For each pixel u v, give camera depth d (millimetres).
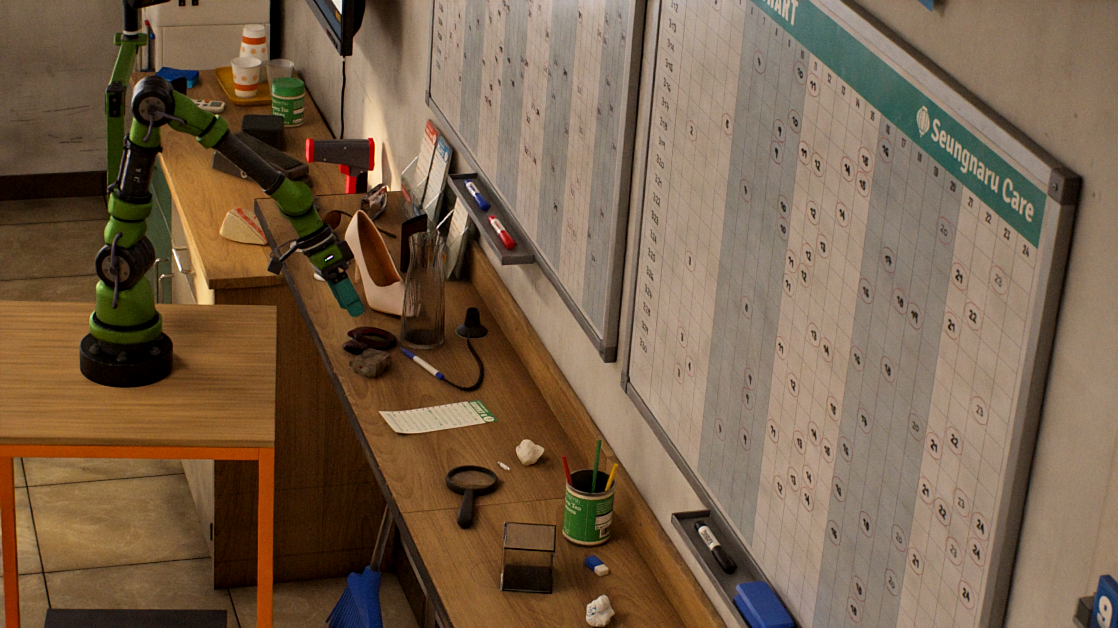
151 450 4047
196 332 4421
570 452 3929
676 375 3437
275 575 5303
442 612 3473
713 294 3267
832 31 2818
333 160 5237
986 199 2465
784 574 3080
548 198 4002
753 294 3122
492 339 4301
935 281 2595
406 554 5312
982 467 2514
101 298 4174
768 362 3087
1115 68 2227
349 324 4318
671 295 3435
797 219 2961
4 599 4746
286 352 5068
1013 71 2423
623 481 3708
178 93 4050
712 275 3266
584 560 3616
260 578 4178
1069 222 2317
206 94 5935
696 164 3298
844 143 2806
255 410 4154
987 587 2512
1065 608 2389
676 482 3516
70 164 7218
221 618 4714
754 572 3174
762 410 3118
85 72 7106
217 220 5213
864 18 2723
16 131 7122
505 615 3459
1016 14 2408
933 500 2635
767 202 3054
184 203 5288
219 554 5236
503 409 4053
